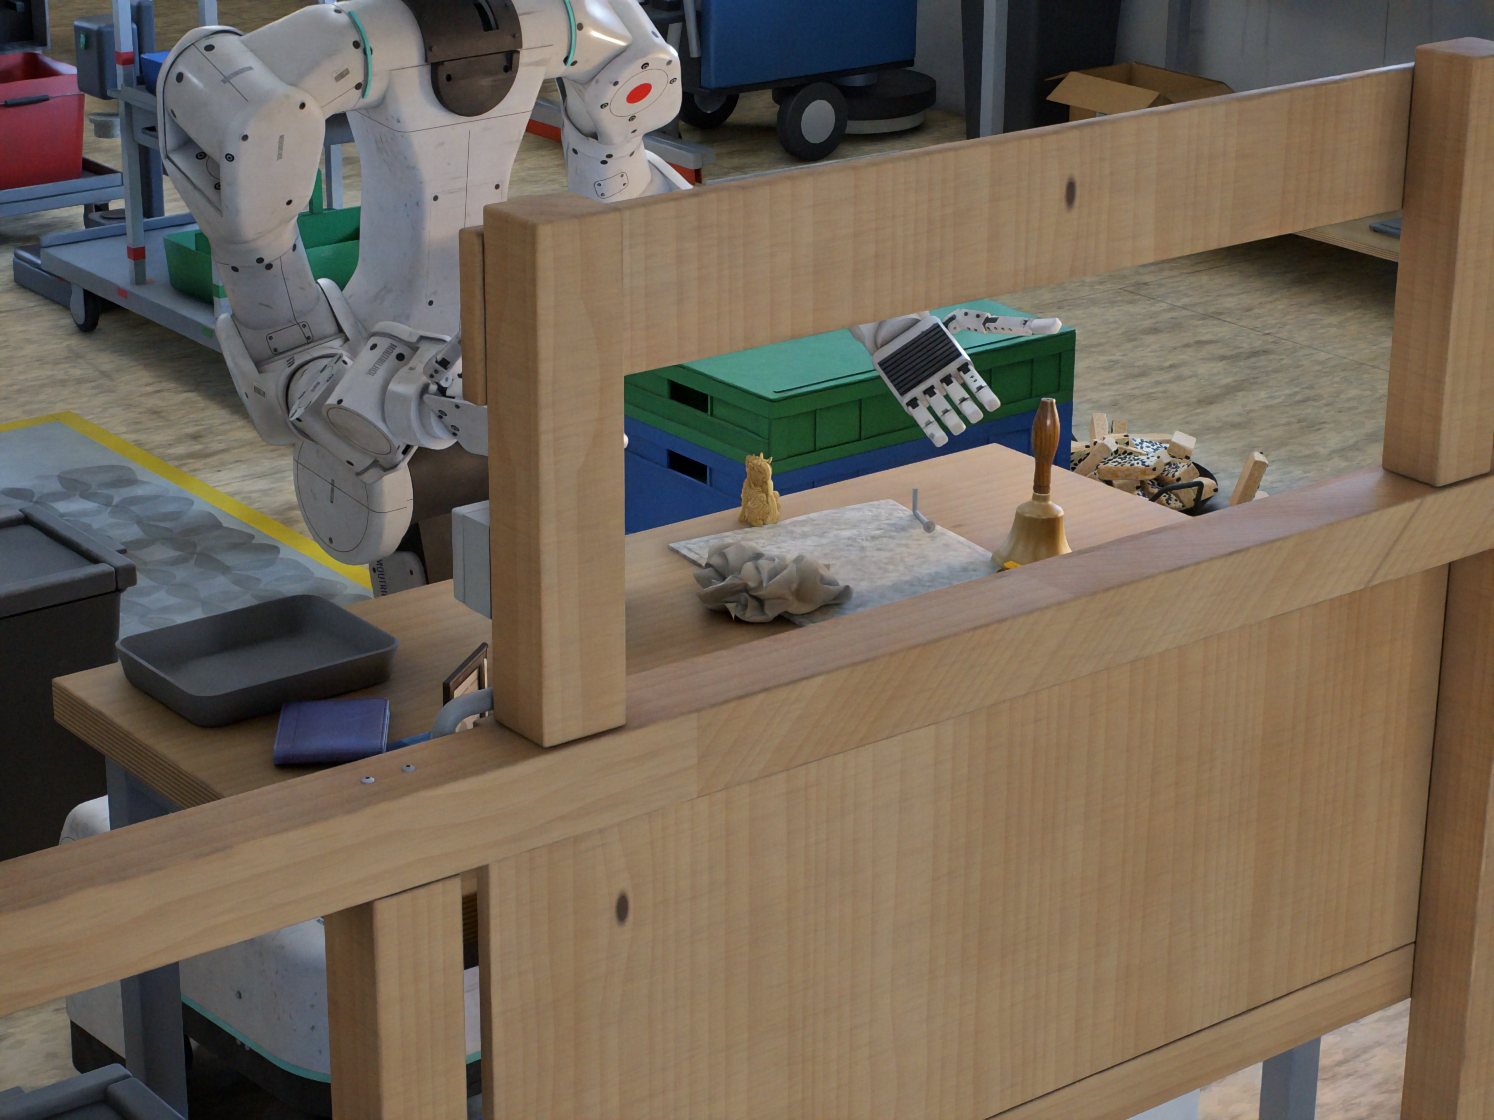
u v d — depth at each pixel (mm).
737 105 8612
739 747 2284
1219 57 7720
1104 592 2479
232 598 5100
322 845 2077
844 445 4661
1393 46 7282
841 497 3164
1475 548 2760
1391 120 2639
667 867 2370
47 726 3987
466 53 3019
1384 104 2628
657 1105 2434
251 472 5697
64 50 9232
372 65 2956
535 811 2182
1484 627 2840
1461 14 7107
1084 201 2444
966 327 3132
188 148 3000
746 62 7775
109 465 5716
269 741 2587
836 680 2325
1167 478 5497
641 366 2220
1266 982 2866
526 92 3090
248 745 2579
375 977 2139
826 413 4626
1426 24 7192
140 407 6050
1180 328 6618
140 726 2613
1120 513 3127
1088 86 7355
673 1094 2441
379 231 3115
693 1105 2458
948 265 2374
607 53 3150
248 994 3246
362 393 2753
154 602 5082
